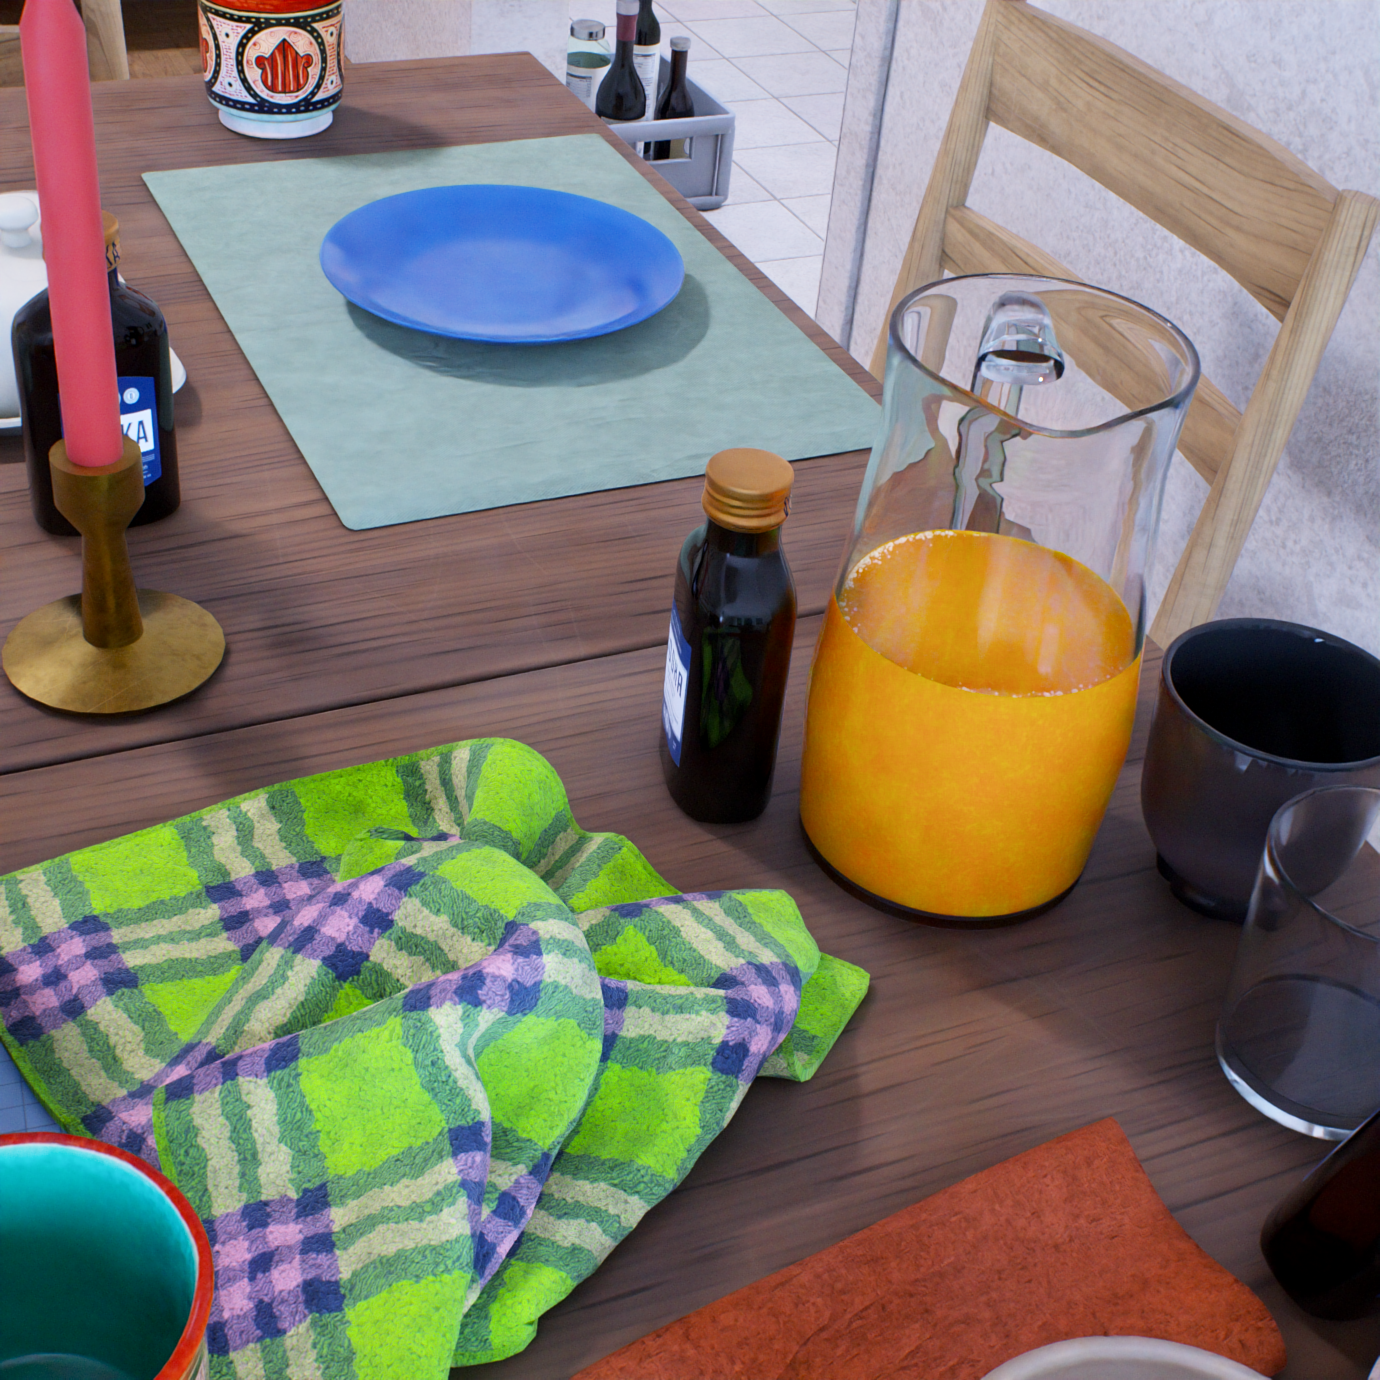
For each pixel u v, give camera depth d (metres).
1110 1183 0.615
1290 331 1.132
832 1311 0.577
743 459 0.712
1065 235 1.621
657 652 0.855
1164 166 1.249
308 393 1.005
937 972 0.712
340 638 0.844
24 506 0.906
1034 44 1.332
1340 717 0.747
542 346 1.066
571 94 1.375
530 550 0.911
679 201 1.243
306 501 0.929
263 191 1.197
